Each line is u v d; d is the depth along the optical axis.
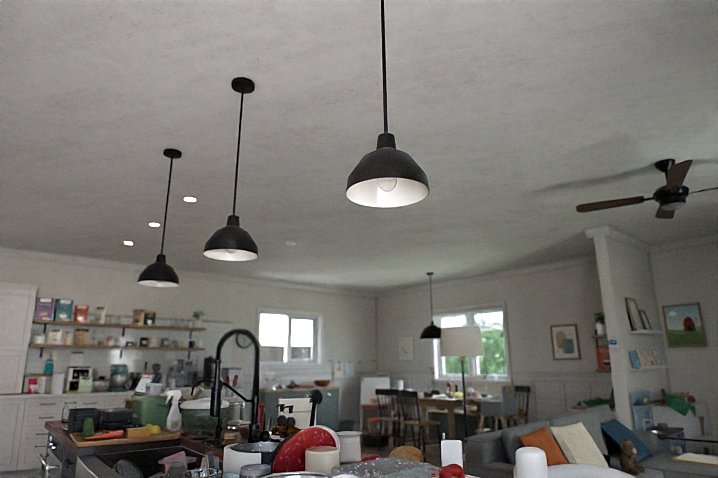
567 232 5.224
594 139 2.996
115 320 6.227
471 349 3.859
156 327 6.483
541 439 3.099
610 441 3.971
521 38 2.040
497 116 2.709
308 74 2.293
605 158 3.284
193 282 7.223
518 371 7.040
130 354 6.390
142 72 2.247
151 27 1.940
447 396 6.542
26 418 4.992
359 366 9.106
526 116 2.709
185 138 2.932
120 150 3.079
